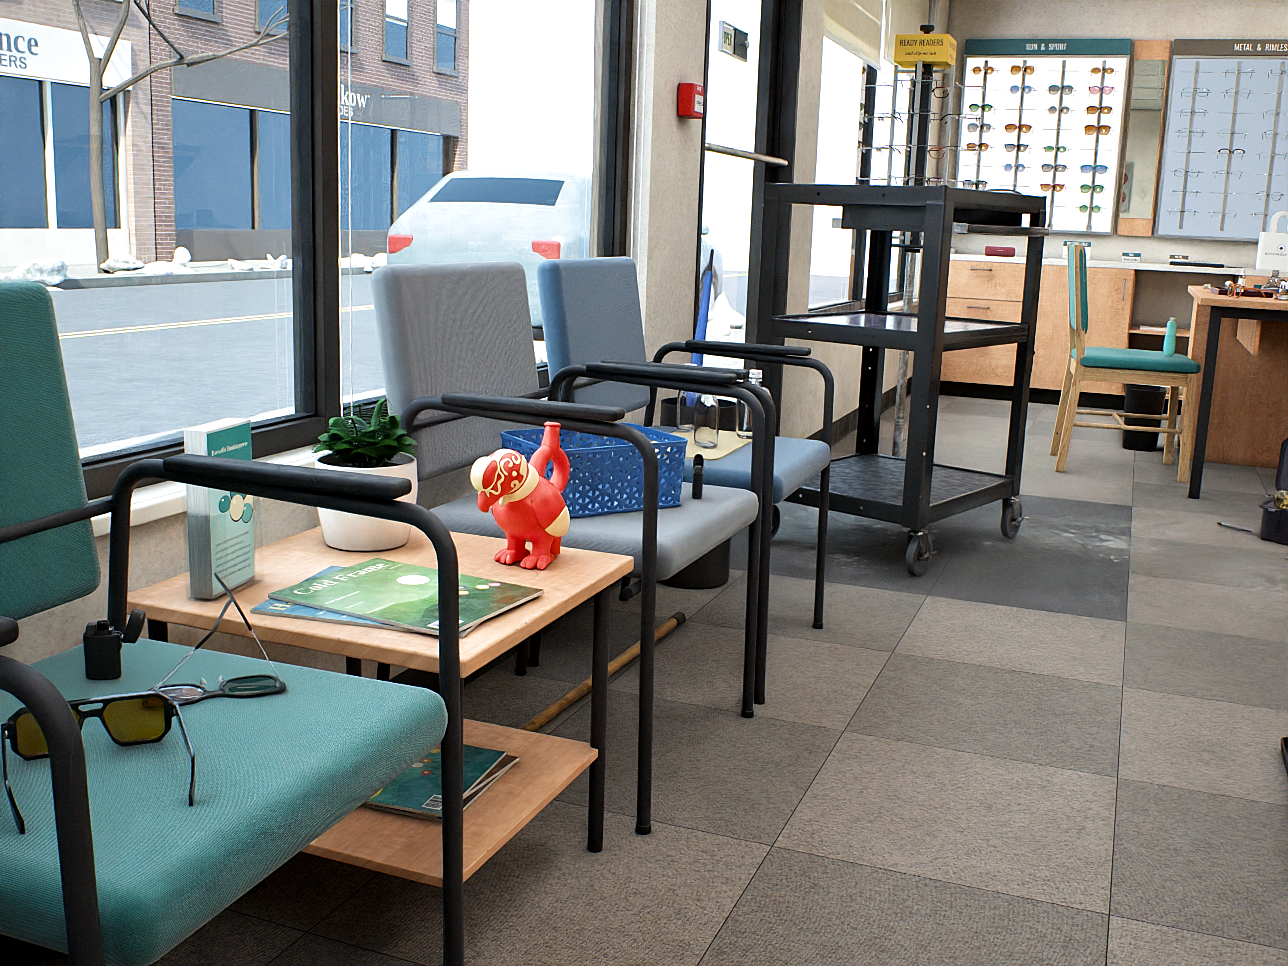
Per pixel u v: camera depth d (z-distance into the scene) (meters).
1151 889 1.843
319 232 2.075
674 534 1.976
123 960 0.880
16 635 0.834
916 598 3.285
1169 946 1.692
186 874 0.925
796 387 4.879
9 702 1.207
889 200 3.336
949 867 1.893
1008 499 3.899
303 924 1.676
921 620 3.101
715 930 1.702
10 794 0.970
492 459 1.666
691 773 2.192
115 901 0.880
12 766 1.070
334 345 2.137
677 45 3.315
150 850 0.941
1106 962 1.658
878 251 4.118
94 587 1.408
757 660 2.504
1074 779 2.216
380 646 1.421
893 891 1.819
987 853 1.940
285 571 1.695
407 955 1.616
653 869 1.859
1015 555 3.762
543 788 1.730
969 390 7.344
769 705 2.516
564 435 2.230
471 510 2.077
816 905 1.775
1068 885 1.849
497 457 1.686
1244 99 6.803
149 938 0.883
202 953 1.598
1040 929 1.728
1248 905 1.803
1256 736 2.433
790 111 4.443
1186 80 6.891
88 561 1.396
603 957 1.629
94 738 1.135
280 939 1.638
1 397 1.295
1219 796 2.162
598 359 2.724
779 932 1.703
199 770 1.080
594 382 2.689
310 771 1.094
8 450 1.300
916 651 2.870
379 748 1.173
